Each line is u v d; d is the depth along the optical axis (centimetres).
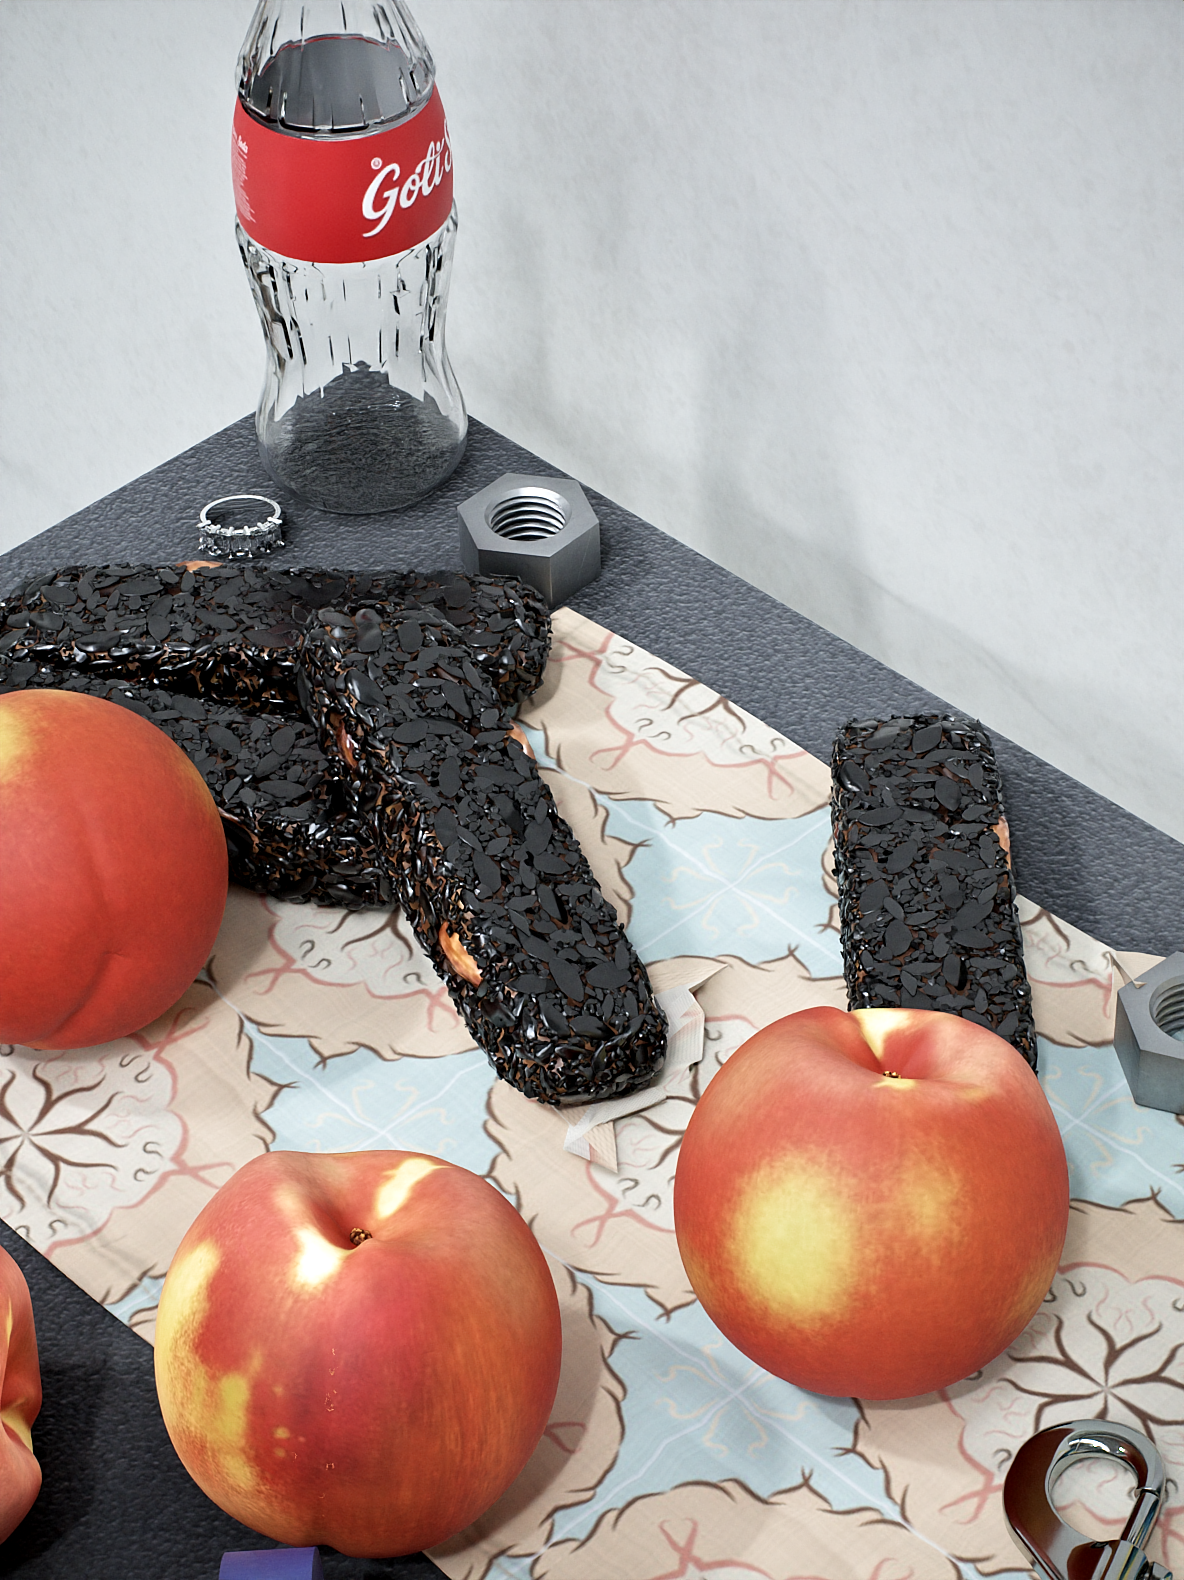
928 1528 72.5
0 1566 72.7
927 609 98.0
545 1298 70.3
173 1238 78.5
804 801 87.6
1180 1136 79.7
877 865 82.4
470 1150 80.0
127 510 96.5
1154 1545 72.1
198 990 83.1
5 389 128.9
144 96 113.4
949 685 98.9
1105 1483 73.2
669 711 90.1
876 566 98.6
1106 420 89.5
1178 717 92.8
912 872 82.3
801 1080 71.1
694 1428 74.3
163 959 79.2
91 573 90.9
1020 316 89.9
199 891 79.5
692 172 96.2
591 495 96.4
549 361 104.8
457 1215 69.8
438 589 90.2
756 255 96.0
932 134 89.1
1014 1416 74.4
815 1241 70.1
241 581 90.6
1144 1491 72.2
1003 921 81.1
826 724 89.7
